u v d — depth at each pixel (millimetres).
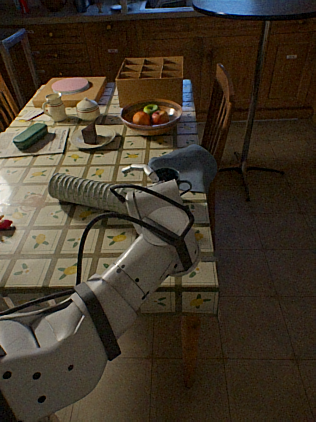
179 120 1217
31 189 1012
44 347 370
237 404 1196
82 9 2333
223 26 2329
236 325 1428
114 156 1140
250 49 2432
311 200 2037
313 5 1358
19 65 2561
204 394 1226
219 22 2317
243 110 2823
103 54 2481
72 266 769
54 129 1304
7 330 402
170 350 1358
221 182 2228
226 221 1929
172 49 2443
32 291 752
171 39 2395
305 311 1464
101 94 1566
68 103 1466
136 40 2406
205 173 1043
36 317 454
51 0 2361
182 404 1204
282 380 1250
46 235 853
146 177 1037
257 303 1505
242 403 1197
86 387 391
